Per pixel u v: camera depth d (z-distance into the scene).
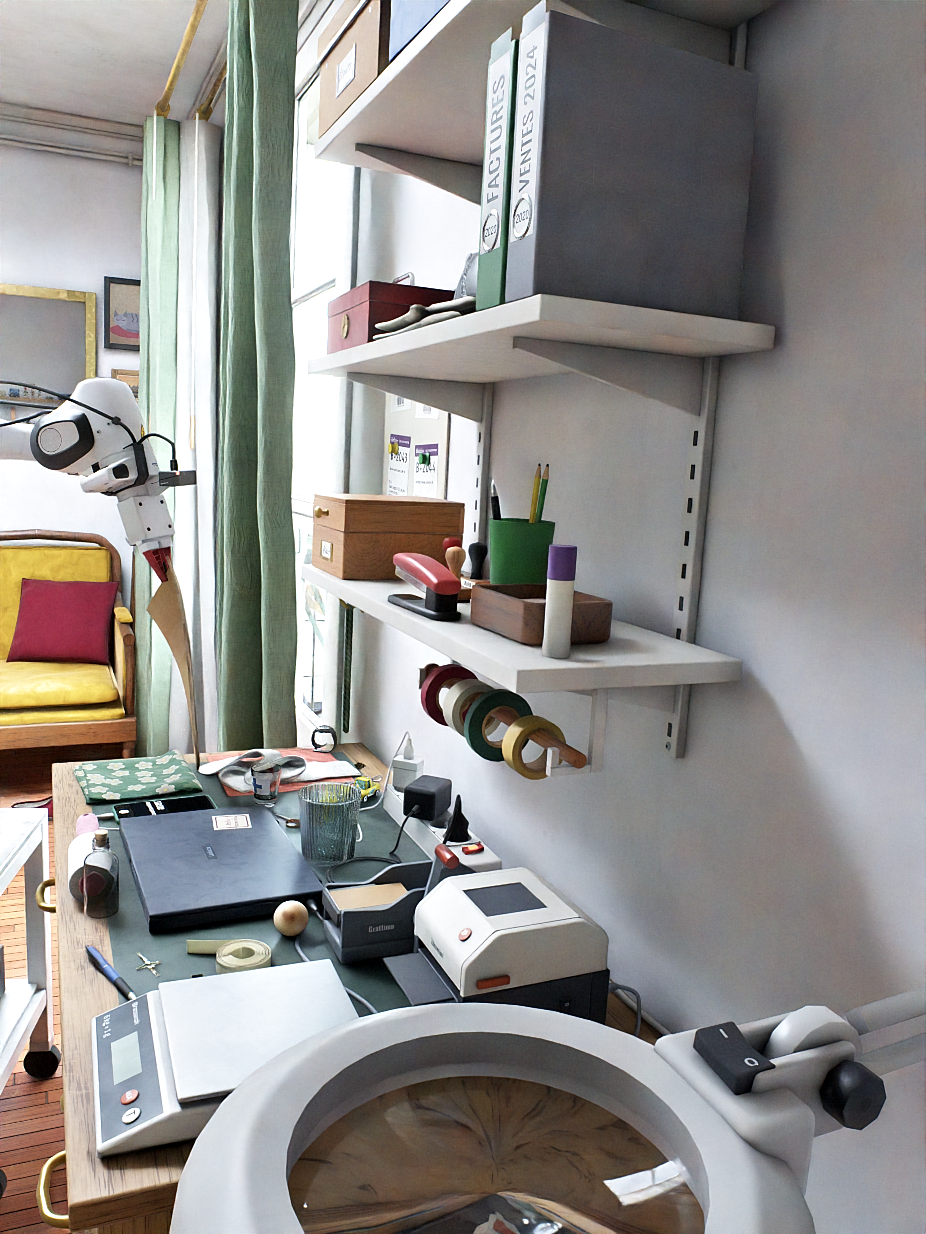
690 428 0.923
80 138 3.830
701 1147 0.233
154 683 3.415
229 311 1.749
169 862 1.229
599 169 0.738
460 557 1.105
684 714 0.950
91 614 3.811
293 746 1.818
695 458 0.917
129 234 3.962
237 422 1.767
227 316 1.831
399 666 1.726
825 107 0.771
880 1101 0.251
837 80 0.758
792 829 0.821
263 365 1.711
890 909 0.724
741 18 0.830
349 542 1.243
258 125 1.656
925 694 0.693
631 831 1.048
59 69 3.298
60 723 3.412
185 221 3.316
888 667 0.724
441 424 1.514
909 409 0.702
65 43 3.075
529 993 0.898
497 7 0.837
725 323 0.790
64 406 1.520
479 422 1.361
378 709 1.838
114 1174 0.725
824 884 0.787
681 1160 0.242
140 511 1.519
